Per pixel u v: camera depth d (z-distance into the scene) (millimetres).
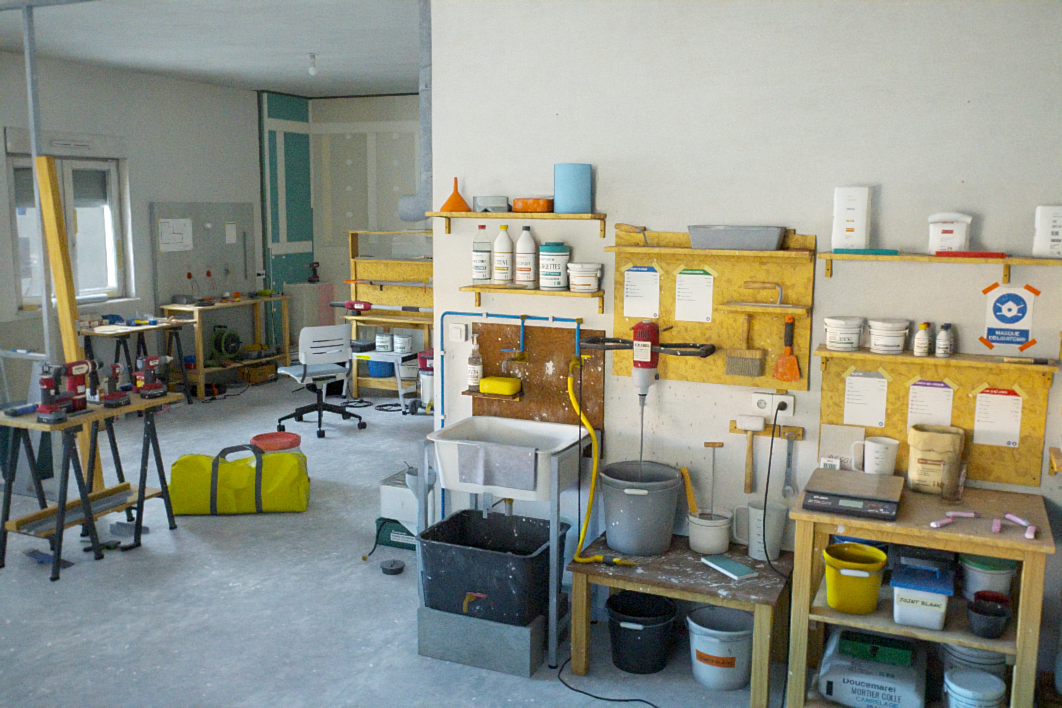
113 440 5433
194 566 4923
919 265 3598
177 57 7672
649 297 3997
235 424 8024
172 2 5516
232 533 5412
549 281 4052
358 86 9544
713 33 3786
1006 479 3565
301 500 5769
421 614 3948
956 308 3567
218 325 9438
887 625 3270
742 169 3811
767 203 3790
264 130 10176
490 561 3781
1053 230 3262
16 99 7561
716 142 3838
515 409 4339
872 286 3675
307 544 5249
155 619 4301
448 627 3906
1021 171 3421
